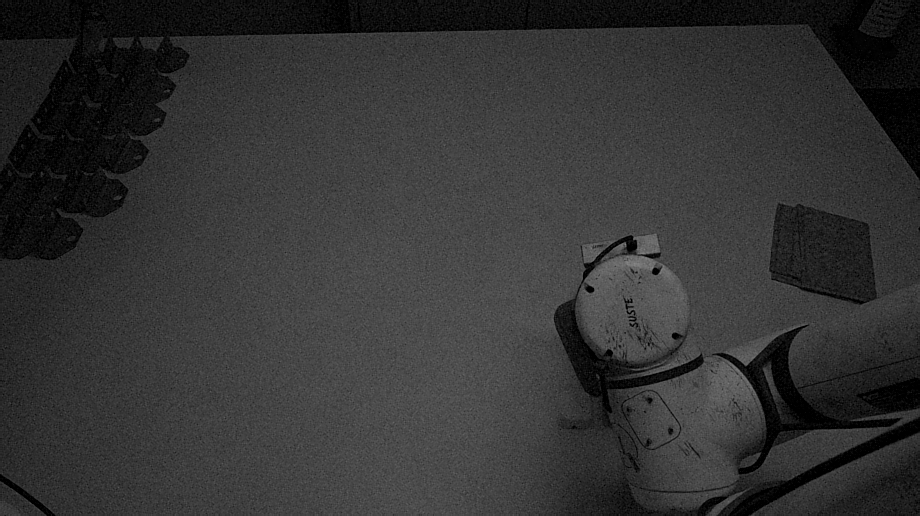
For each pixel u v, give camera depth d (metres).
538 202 1.151
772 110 1.331
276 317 0.987
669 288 0.551
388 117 1.283
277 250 1.067
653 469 0.570
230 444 0.862
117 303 0.994
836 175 1.216
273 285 1.024
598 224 1.123
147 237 1.077
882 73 2.380
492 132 1.264
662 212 1.145
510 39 1.462
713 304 1.025
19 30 2.102
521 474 0.848
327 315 0.992
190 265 1.043
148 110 1.271
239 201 1.133
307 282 1.029
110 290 1.009
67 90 1.301
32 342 0.948
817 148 1.262
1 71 1.338
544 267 1.061
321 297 1.012
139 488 0.823
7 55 1.373
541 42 1.458
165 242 1.071
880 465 0.306
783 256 1.080
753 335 0.991
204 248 1.066
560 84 1.364
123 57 1.374
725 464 0.569
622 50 1.447
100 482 0.826
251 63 1.379
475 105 1.314
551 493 0.834
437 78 1.365
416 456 0.859
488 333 0.980
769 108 1.334
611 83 1.372
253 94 1.315
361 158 1.208
